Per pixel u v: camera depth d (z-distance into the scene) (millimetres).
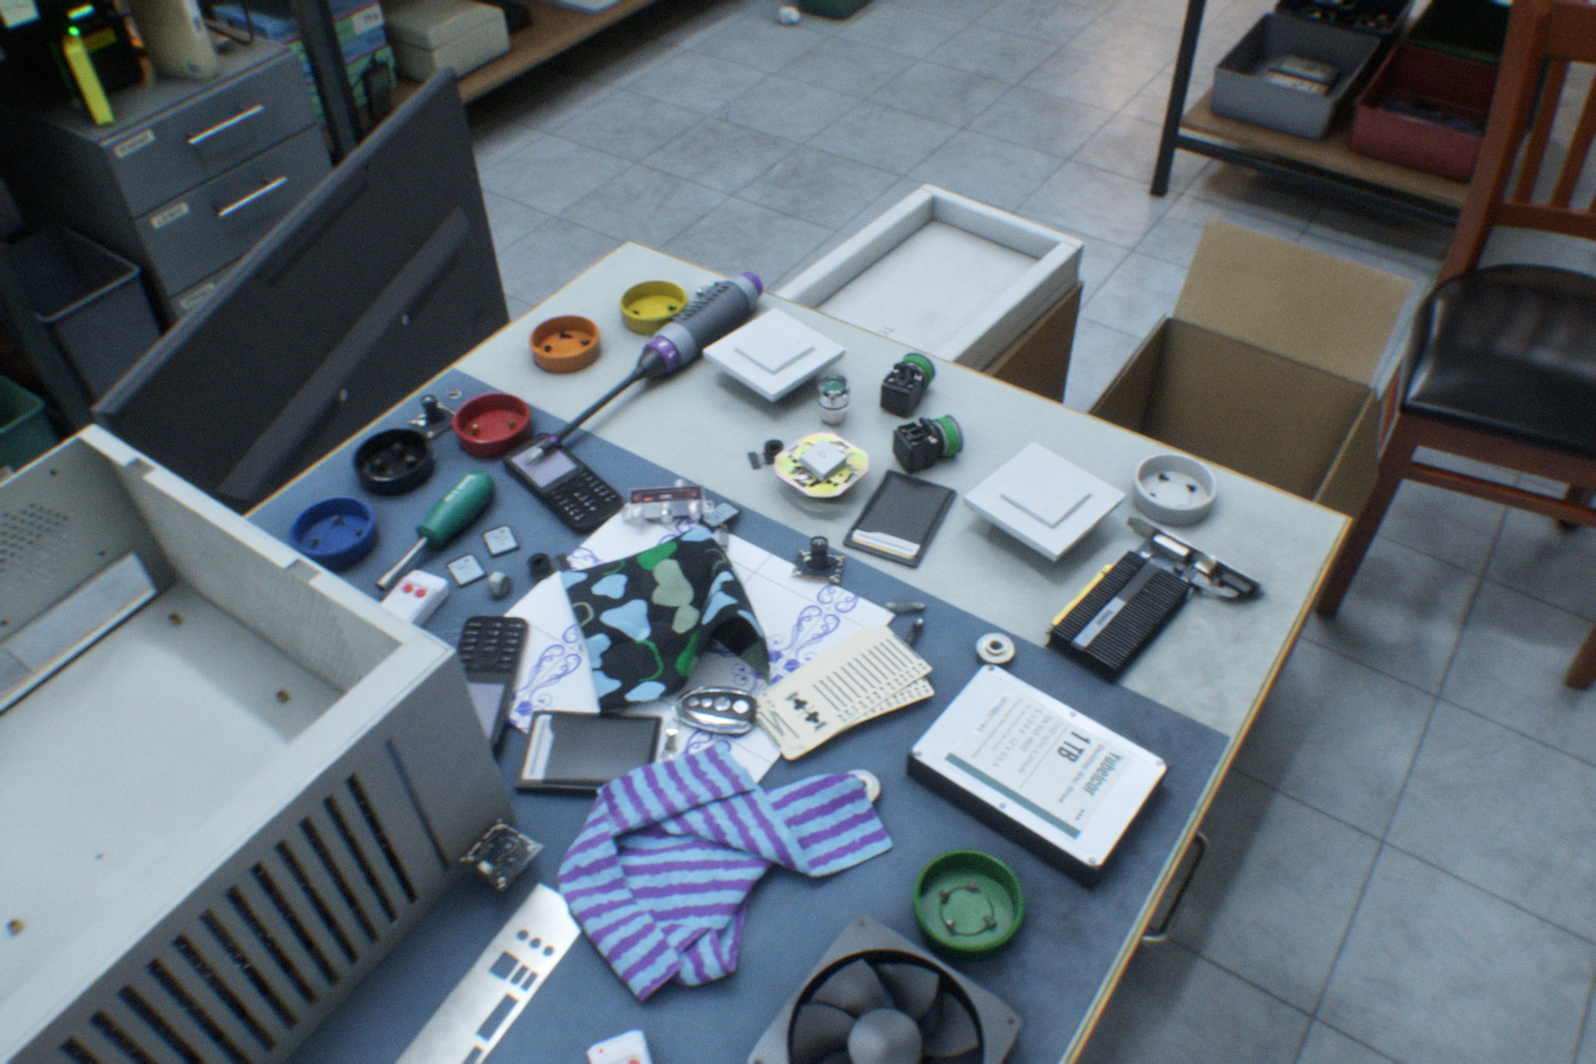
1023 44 3479
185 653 906
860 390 1145
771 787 840
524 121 3198
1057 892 780
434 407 1106
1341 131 2685
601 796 814
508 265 2712
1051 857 788
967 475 1061
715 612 876
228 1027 652
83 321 2024
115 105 2012
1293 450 1675
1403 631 1928
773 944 759
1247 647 921
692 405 1134
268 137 2169
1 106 2053
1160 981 1534
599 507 1020
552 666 913
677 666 899
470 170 2152
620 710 884
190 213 2100
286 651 896
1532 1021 1479
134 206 2006
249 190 2181
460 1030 722
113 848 789
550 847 810
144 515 900
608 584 959
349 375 1848
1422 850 1653
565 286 1276
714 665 912
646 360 1134
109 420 1419
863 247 1663
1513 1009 1491
